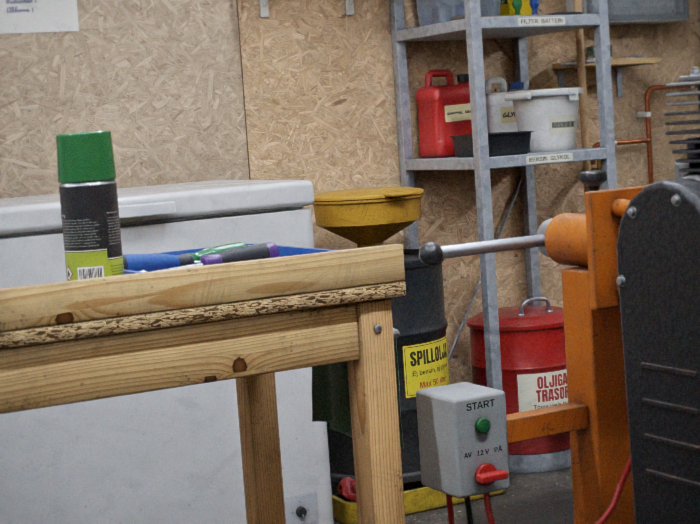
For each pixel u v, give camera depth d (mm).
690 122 1525
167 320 1563
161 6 3663
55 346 1521
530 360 3802
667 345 1517
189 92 3712
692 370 1485
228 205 3097
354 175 3953
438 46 4057
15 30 3487
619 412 1795
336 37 3904
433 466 1710
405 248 4032
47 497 2945
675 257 1490
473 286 4156
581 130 4026
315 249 1851
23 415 2912
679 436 1515
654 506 1565
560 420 1771
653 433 1553
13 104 3497
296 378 3201
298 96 3859
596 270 1664
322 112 3896
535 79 4220
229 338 1615
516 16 3676
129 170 3647
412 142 4034
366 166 3969
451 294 4122
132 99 3640
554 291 4293
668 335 1514
